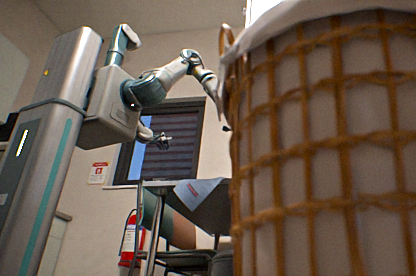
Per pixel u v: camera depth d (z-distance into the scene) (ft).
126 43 4.874
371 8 1.463
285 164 1.385
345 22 1.473
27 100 10.665
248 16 4.663
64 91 3.642
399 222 1.151
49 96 3.673
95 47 4.073
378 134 1.211
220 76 1.782
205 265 6.349
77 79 3.778
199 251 5.182
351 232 1.134
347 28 1.380
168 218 6.546
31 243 3.033
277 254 1.257
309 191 1.238
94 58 4.037
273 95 1.480
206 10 11.277
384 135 1.202
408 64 1.378
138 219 5.474
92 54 4.017
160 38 12.088
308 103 1.407
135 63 11.735
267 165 1.413
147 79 4.066
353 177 1.238
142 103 4.175
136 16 11.550
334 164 1.278
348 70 1.396
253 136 1.635
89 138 4.198
